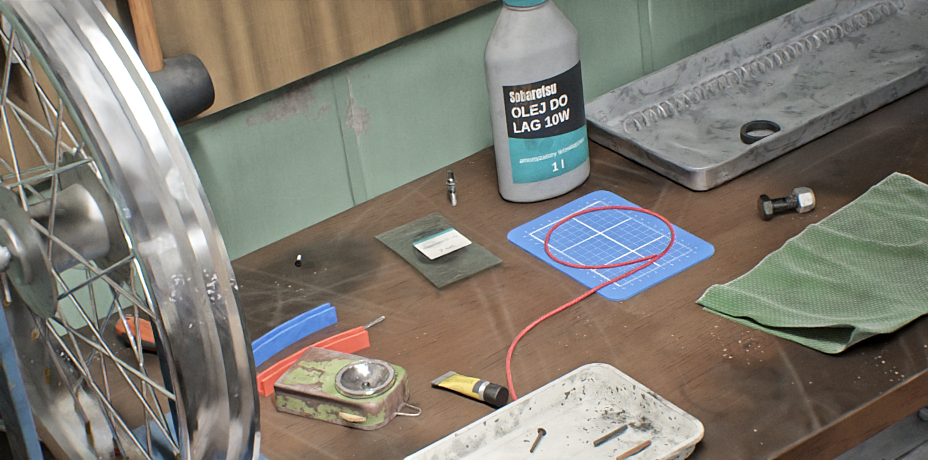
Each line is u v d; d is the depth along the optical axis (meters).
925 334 1.745
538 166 2.004
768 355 1.744
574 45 1.971
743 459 1.620
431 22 2.022
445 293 1.895
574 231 1.964
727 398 1.696
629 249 1.922
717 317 1.806
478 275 1.917
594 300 1.854
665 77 2.186
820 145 2.064
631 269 1.890
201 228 1.295
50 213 1.397
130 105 1.290
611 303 1.846
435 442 1.688
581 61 2.190
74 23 1.316
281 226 2.026
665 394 1.711
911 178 1.972
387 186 2.090
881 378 1.696
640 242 1.931
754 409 1.678
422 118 2.085
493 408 1.722
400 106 2.061
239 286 1.951
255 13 1.891
